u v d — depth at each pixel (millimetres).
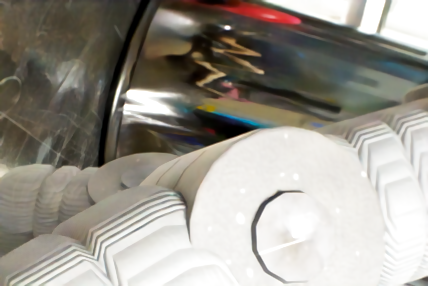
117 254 66
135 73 381
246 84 378
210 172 68
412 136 77
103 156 407
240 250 69
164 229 67
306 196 70
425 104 80
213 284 68
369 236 73
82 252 66
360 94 376
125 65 387
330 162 72
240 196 69
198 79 379
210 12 389
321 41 387
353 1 558
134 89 382
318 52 383
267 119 377
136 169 116
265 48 382
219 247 68
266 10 397
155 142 388
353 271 73
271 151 70
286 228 70
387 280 78
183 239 68
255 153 69
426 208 77
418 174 76
